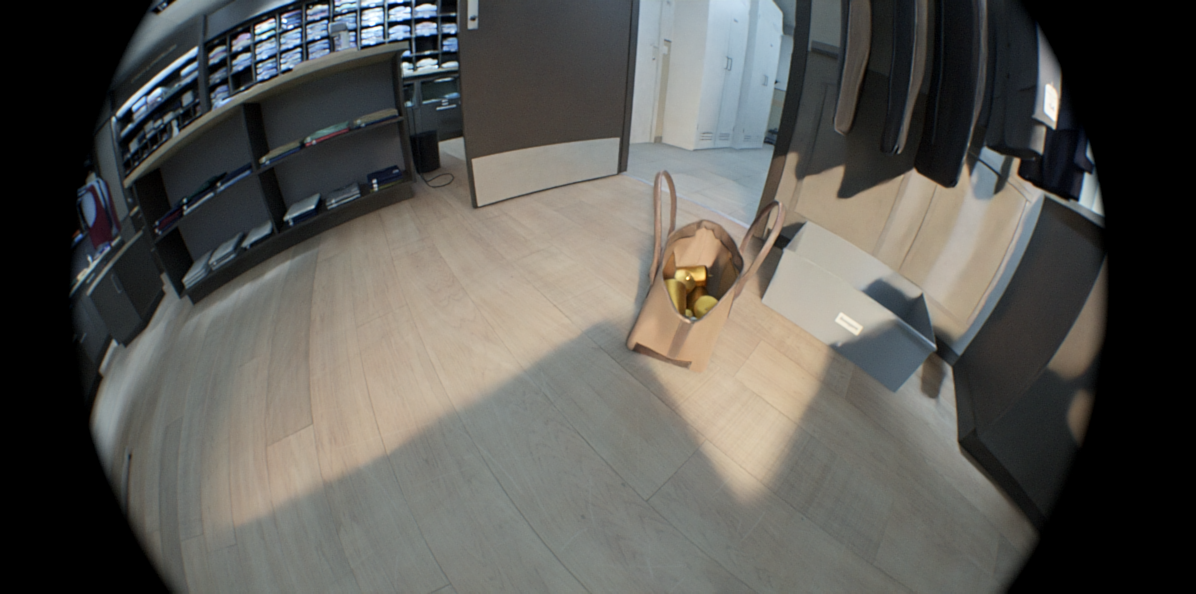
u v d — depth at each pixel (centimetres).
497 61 102.5
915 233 66.7
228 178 64.5
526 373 67.2
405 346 70.1
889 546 23.3
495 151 127.8
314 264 98.6
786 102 90.4
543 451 52.3
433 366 66.4
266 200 87.5
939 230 56.8
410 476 43.9
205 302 68.1
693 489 46.0
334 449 43.6
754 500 42.5
